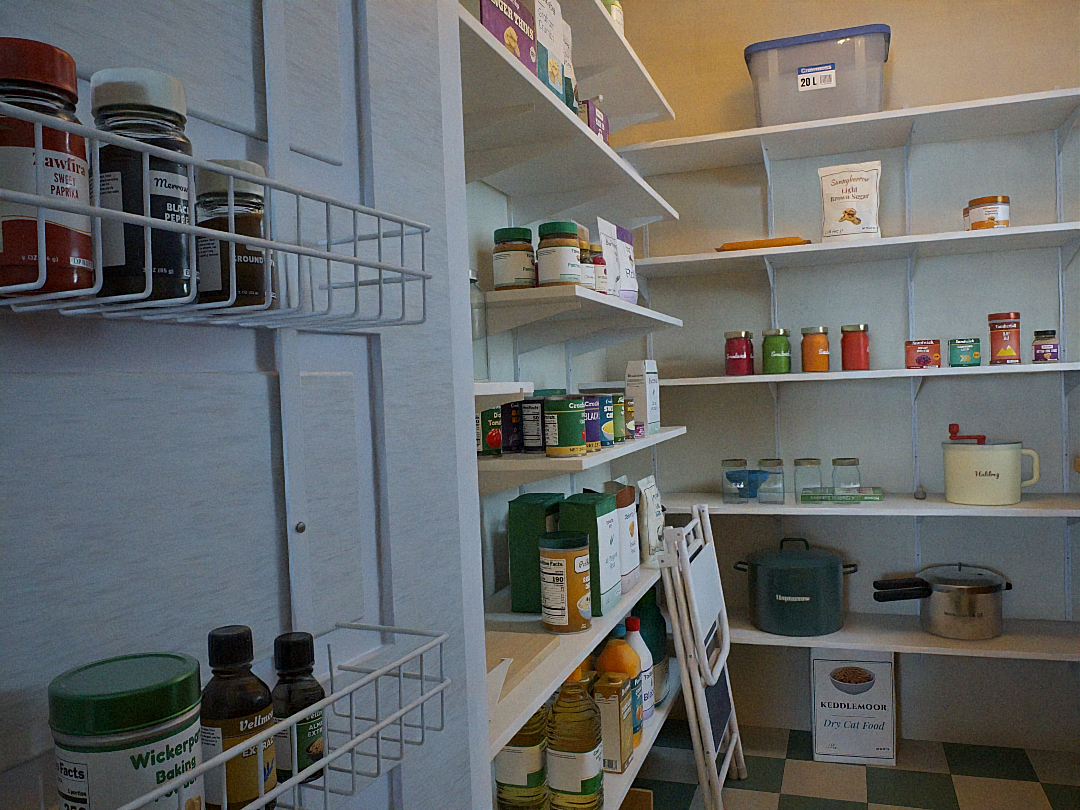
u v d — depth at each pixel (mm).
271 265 483
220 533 545
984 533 2597
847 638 2451
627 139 2902
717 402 2842
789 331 2585
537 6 1421
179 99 425
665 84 2852
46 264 359
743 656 2850
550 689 1335
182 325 527
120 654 475
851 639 2440
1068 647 2284
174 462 513
